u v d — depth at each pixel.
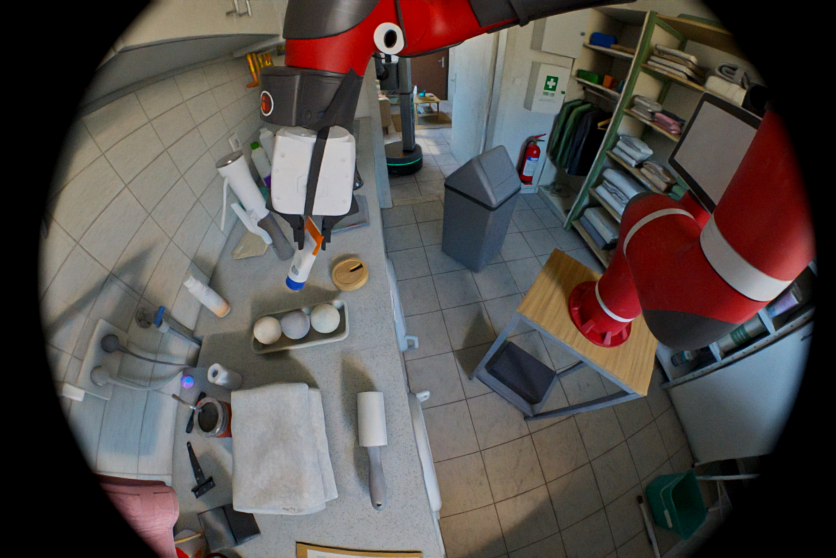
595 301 0.502
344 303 0.541
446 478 0.964
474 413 1.170
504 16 0.167
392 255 1.863
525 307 0.579
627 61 1.138
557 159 1.859
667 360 1.130
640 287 0.266
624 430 1.012
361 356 0.494
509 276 1.729
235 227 0.779
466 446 1.063
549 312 0.568
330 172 0.242
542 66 1.267
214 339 0.499
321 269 0.642
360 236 0.719
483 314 1.543
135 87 0.262
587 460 0.948
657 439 0.931
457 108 2.355
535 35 1.131
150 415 0.289
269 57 0.898
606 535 0.660
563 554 0.645
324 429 0.381
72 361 0.148
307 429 0.320
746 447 0.449
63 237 0.153
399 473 0.352
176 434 0.335
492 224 1.359
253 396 0.332
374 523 0.292
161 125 0.383
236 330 0.520
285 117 0.161
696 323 0.167
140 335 0.325
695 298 0.163
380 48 0.167
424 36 0.199
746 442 0.459
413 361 1.359
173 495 0.113
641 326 0.526
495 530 0.780
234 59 0.676
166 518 0.089
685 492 0.606
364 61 0.171
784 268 0.070
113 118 0.225
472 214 1.382
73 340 0.159
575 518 0.760
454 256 1.797
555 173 2.228
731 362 0.670
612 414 1.084
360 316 0.554
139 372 0.298
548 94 1.451
